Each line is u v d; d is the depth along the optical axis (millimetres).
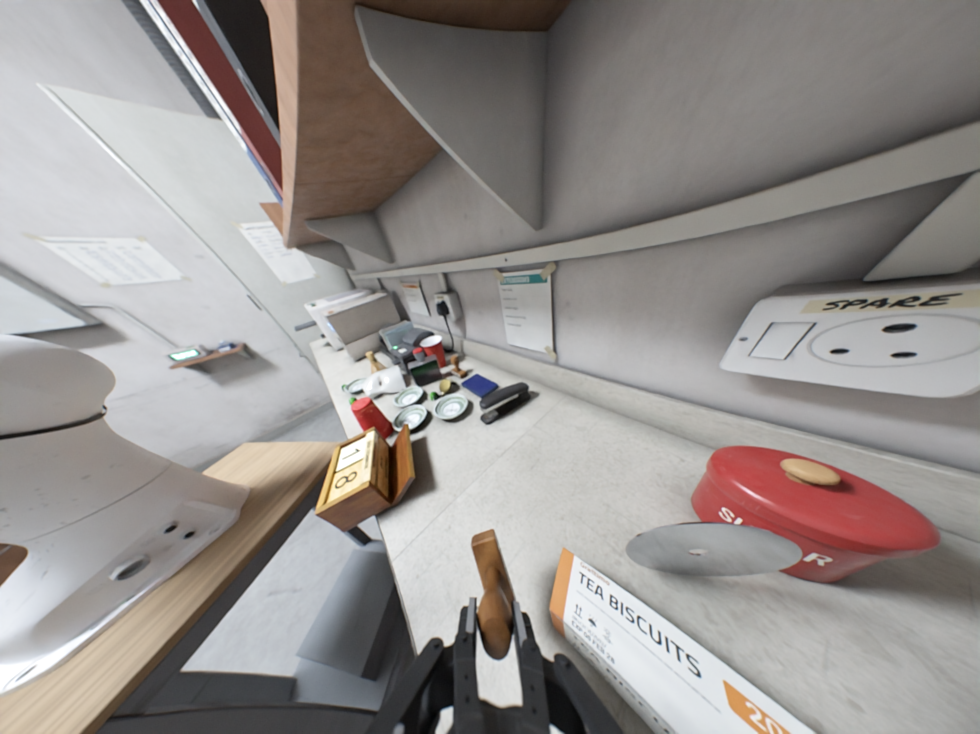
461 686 131
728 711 189
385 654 829
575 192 347
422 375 718
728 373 326
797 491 237
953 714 226
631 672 201
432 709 146
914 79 209
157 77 1565
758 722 187
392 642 843
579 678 144
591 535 313
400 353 791
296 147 357
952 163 202
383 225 869
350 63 249
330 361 1183
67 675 384
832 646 243
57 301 1552
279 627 1106
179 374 1870
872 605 258
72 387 365
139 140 1190
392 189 652
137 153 1193
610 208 326
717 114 250
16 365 342
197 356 1760
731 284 285
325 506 364
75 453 391
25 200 1488
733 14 235
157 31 1445
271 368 2135
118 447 423
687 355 345
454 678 144
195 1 399
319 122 314
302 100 278
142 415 1860
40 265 1542
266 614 1159
